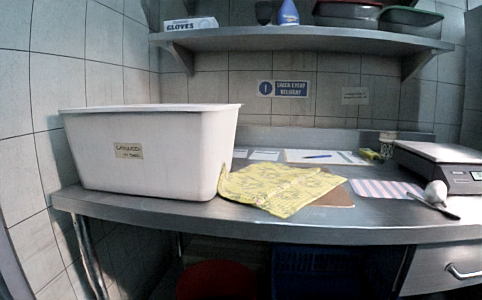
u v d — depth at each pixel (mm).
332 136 1009
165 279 1043
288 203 473
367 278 801
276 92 1038
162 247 1201
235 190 544
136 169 484
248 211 452
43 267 479
